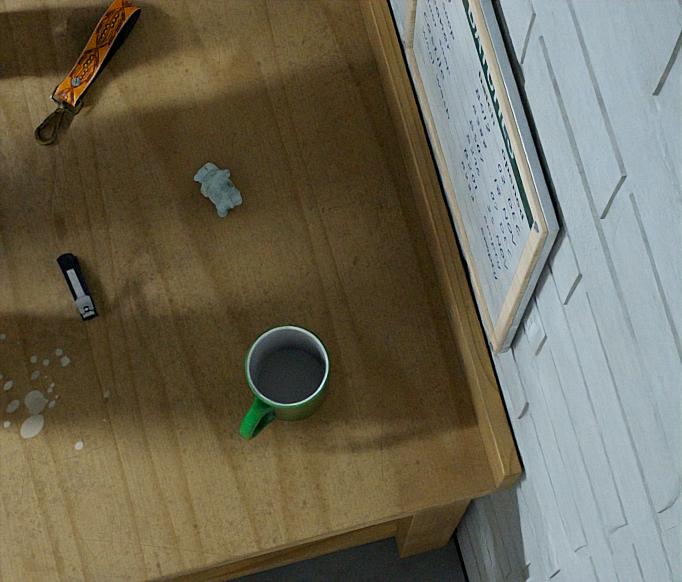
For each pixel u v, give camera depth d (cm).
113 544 172.5
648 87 86.1
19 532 172.8
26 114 182.7
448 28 135.1
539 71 110.1
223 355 176.7
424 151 171.9
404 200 180.2
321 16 184.9
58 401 175.8
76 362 176.7
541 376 140.6
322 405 175.4
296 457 174.2
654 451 105.3
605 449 122.6
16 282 178.6
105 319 177.6
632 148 91.3
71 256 174.8
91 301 176.2
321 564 259.1
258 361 172.9
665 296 94.2
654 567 114.5
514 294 133.1
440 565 258.9
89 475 174.0
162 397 175.8
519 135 116.7
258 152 181.5
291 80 183.3
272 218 179.9
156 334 177.2
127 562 172.1
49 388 176.1
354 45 184.1
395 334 177.0
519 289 130.4
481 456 174.1
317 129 182.0
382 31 174.8
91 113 182.7
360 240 179.3
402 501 173.1
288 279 178.4
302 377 175.4
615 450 117.7
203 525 172.8
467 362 170.4
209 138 181.9
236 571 242.2
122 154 181.6
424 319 177.3
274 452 174.4
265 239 179.4
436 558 259.2
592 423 123.7
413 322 177.3
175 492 173.6
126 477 174.0
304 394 175.0
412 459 174.1
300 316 177.5
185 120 182.4
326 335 177.0
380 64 179.6
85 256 179.2
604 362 113.8
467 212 150.7
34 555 172.3
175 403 175.6
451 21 132.8
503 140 123.2
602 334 111.9
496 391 166.4
